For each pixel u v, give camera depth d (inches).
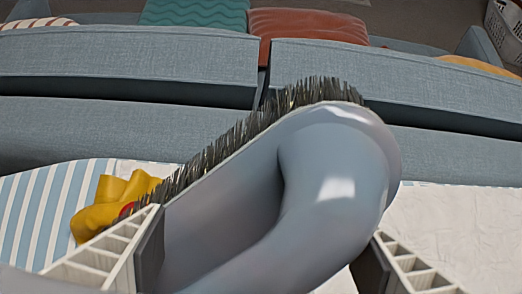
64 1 83.50
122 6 82.92
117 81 27.47
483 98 29.39
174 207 4.83
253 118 5.63
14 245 17.29
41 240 17.75
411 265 3.99
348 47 29.38
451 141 29.30
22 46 27.25
